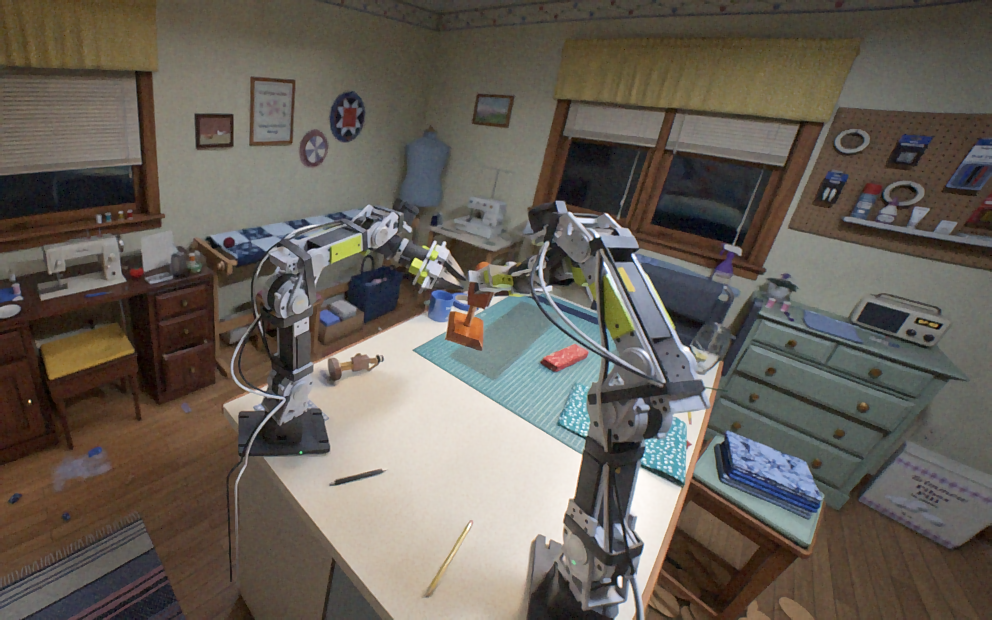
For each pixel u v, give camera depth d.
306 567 0.828
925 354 1.325
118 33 1.796
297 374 0.806
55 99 1.797
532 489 0.777
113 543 1.429
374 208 0.899
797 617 1.143
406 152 3.250
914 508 1.402
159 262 2.081
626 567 0.485
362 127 3.052
